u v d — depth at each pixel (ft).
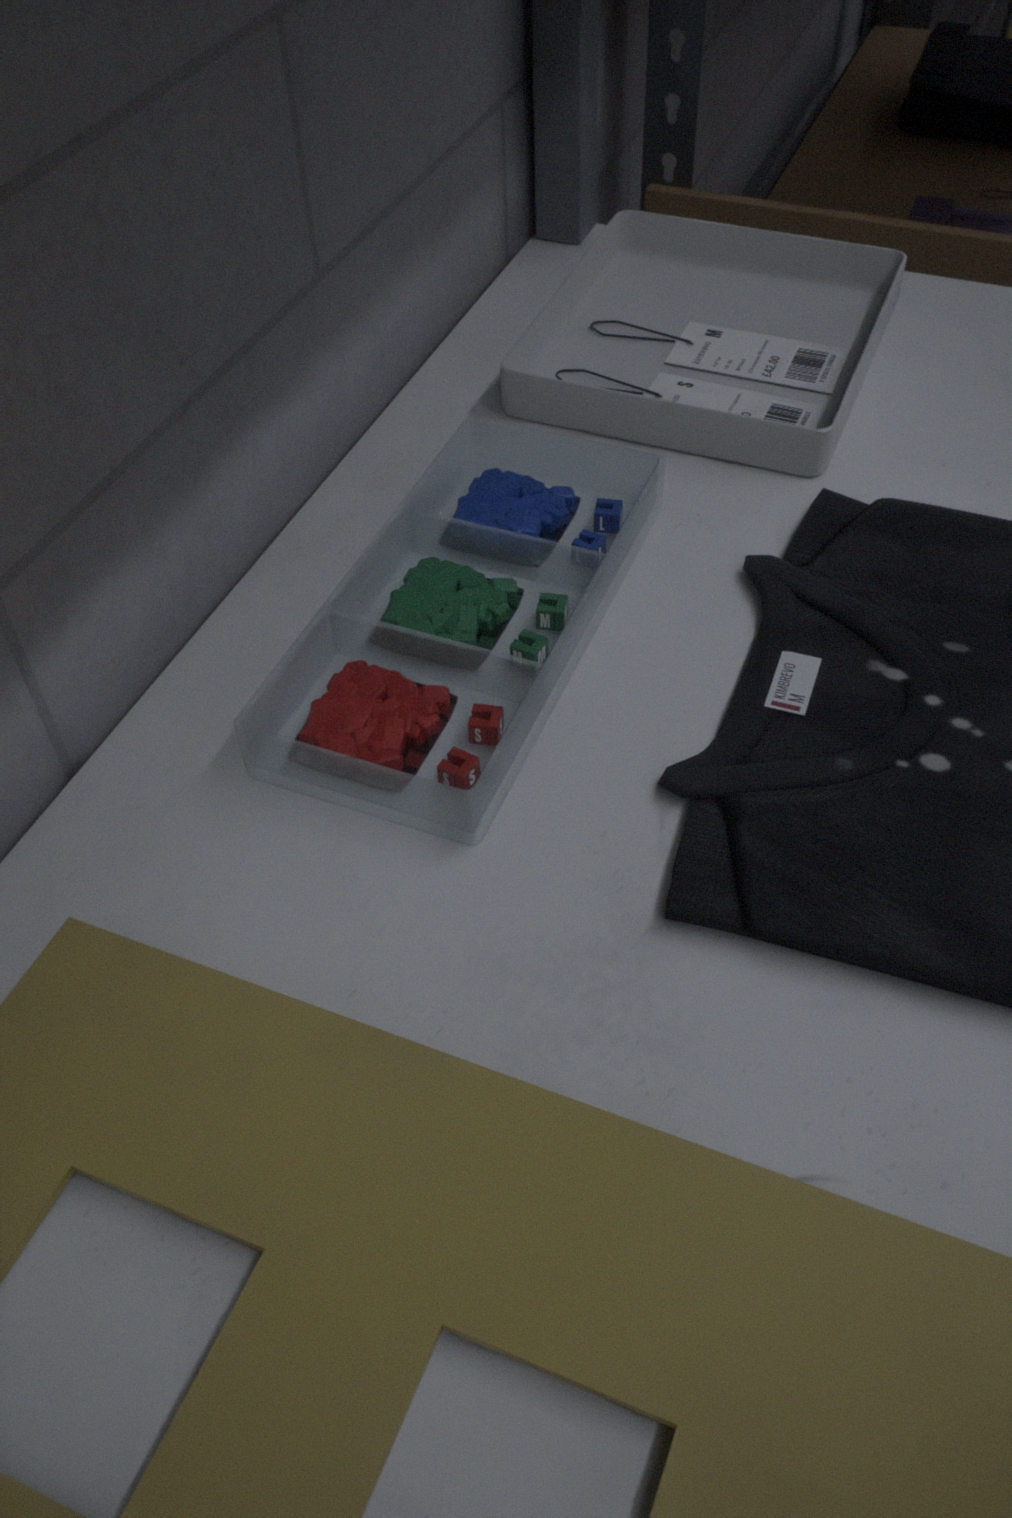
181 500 1.710
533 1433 1.099
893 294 2.256
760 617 1.798
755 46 3.925
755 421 1.973
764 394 2.154
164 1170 1.233
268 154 1.687
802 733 1.619
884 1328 1.113
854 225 2.726
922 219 3.695
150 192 1.487
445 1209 1.198
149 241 1.508
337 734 1.603
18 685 1.500
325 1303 1.143
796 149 4.358
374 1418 1.078
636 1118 1.292
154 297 1.545
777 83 4.338
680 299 2.391
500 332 2.350
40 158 1.321
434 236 2.211
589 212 2.565
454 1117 1.261
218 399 1.732
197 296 1.625
